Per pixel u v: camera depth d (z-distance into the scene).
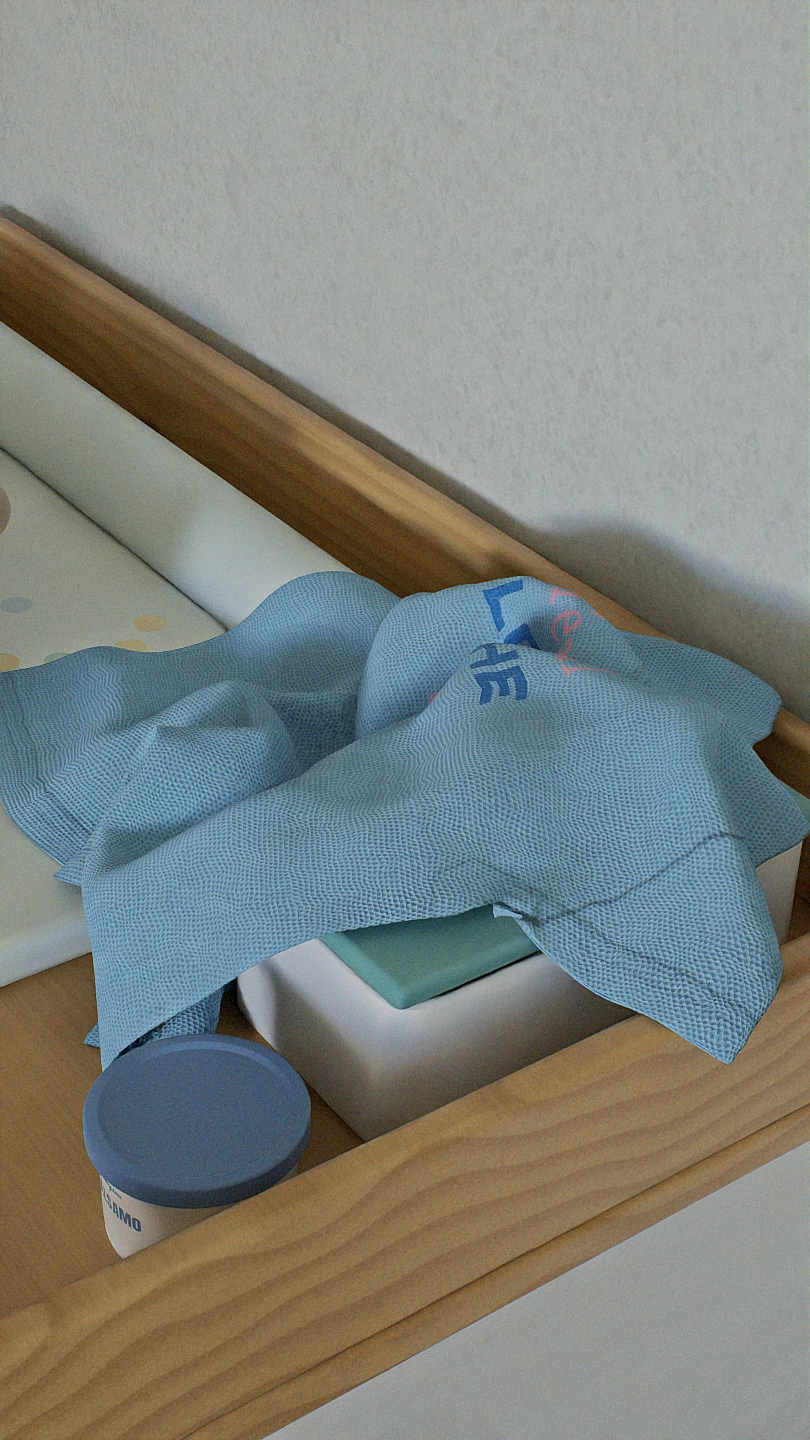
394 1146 0.656
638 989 0.717
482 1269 0.704
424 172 1.013
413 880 0.735
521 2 0.918
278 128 1.109
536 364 0.984
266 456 1.161
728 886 0.730
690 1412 0.860
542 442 0.998
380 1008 0.718
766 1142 0.777
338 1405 0.708
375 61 1.019
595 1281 0.770
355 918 0.727
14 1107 0.775
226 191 1.172
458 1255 0.692
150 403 1.259
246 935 0.742
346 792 0.790
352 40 1.030
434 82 0.986
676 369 0.904
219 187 1.177
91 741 0.907
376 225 1.060
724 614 0.925
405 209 1.035
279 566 1.012
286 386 1.181
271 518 1.057
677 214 0.875
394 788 0.785
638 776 0.778
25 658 1.006
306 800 0.784
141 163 1.244
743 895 0.729
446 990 0.716
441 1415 0.749
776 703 0.869
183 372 1.213
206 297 1.226
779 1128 0.779
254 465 1.176
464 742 0.791
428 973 0.711
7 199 1.412
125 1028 0.763
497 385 1.015
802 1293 0.871
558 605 0.883
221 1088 0.715
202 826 0.785
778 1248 0.841
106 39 1.234
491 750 0.779
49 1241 0.719
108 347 1.284
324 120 1.071
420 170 1.015
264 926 0.739
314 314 1.134
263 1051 0.729
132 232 1.279
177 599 1.059
